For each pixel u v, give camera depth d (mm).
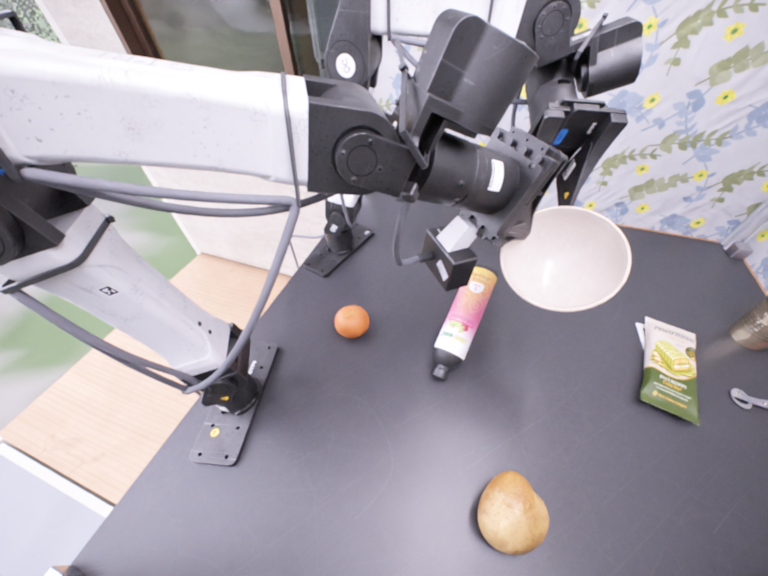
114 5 950
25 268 208
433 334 556
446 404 469
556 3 316
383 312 592
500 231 293
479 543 357
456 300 510
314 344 546
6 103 147
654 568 339
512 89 195
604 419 449
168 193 184
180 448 434
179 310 303
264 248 1590
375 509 381
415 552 353
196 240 1768
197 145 183
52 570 328
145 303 269
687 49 514
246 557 353
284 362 523
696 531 360
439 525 369
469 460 416
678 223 715
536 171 257
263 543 361
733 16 472
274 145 186
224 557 353
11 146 158
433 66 188
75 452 1112
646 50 531
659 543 353
